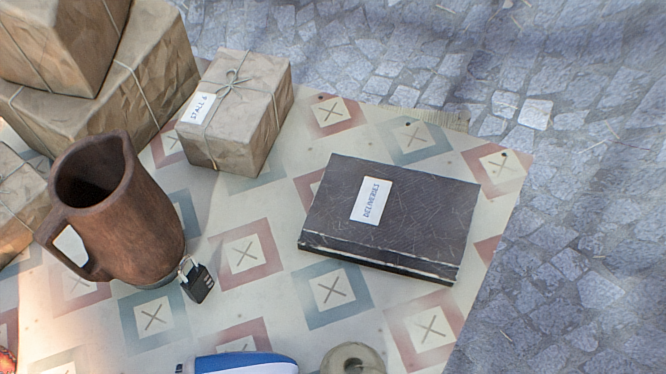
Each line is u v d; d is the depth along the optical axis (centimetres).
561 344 129.7
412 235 56.3
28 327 60.8
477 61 165.0
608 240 137.9
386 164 60.0
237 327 57.2
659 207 139.0
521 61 162.1
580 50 159.6
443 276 54.1
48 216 44.6
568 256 137.5
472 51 167.0
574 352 128.6
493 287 137.3
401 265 55.2
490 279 138.1
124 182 44.0
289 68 61.4
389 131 63.8
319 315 56.4
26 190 60.7
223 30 185.5
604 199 142.0
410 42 171.6
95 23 55.6
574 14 163.4
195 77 68.9
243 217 62.1
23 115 59.1
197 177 65.1
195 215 63.1
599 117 151.2
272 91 59.0
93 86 56.4
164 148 67.6
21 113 58.9
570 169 147.0
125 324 59.1
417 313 54.9
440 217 56.7
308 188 62.3
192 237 62.1
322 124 65.5
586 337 129.2
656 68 153.0
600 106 152.1
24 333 60.6
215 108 59.1
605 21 160.9
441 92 162.8
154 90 63.5
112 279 55.5
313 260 58.8
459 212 56.6
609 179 144.0
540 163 149.0
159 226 50.9
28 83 58.3
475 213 58.2
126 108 61.0
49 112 57.7
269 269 59.2
